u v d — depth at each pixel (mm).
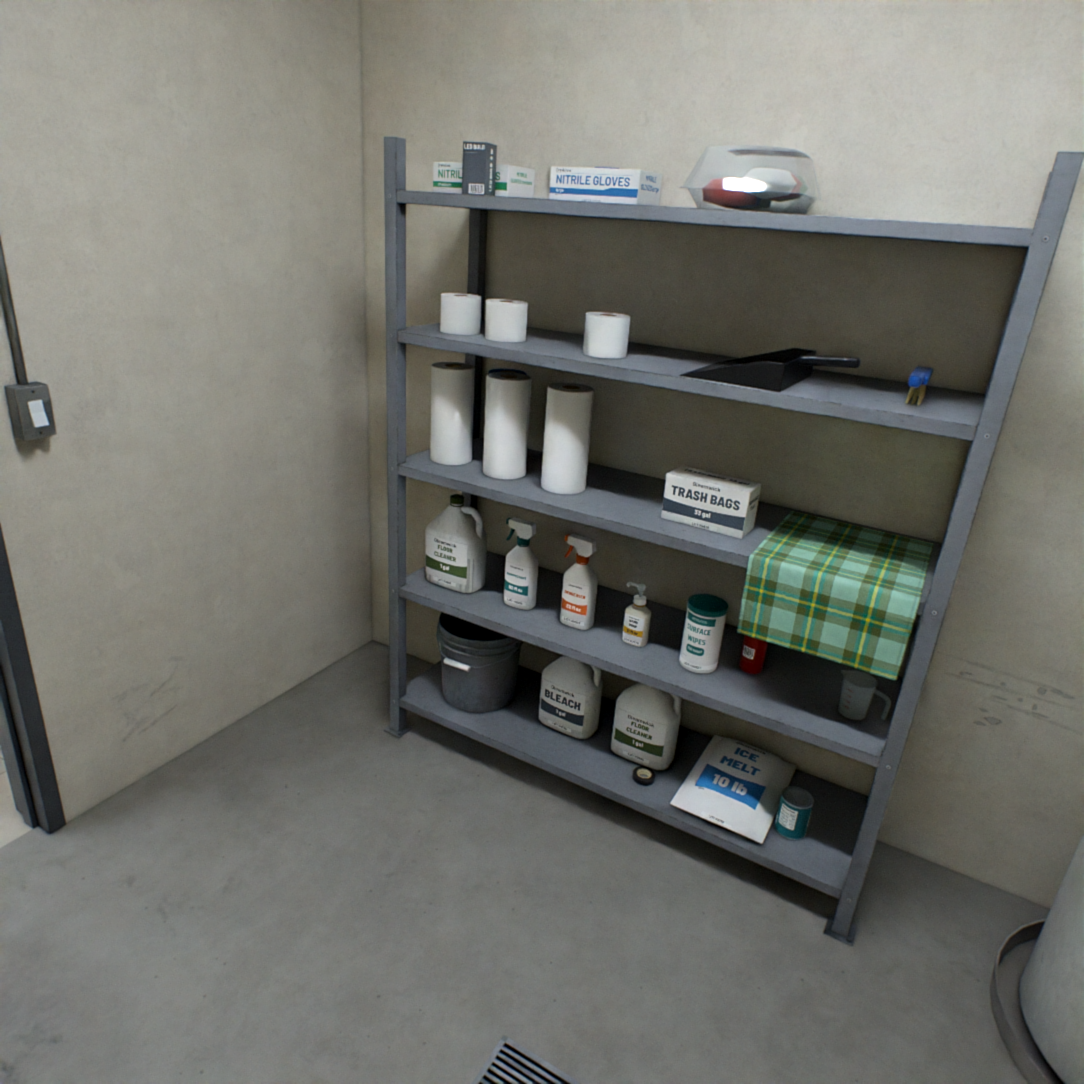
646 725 2263
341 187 2428
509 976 1800
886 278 1838
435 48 2236
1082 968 1584
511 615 2278
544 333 2243
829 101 1787
